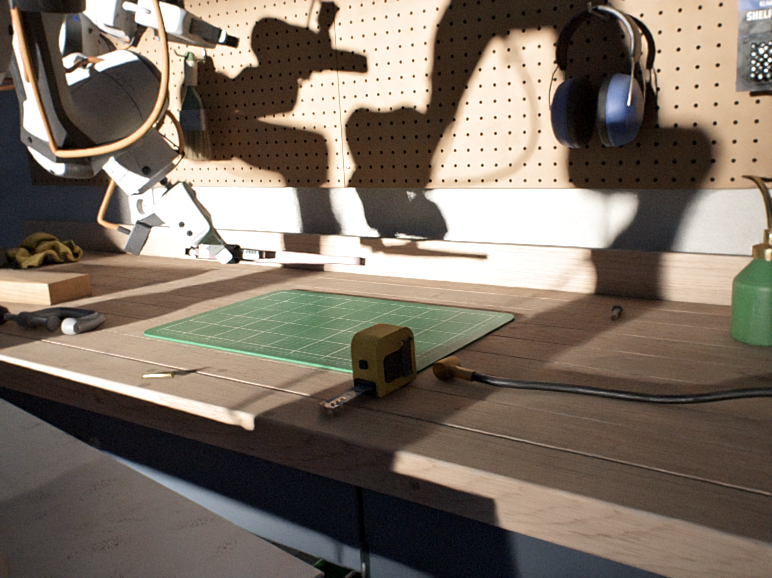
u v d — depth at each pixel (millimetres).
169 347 988
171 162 1014
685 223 1102
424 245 1313
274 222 1570
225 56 1521
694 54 1030
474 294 1195
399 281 1324
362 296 1223
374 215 1419
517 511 581
